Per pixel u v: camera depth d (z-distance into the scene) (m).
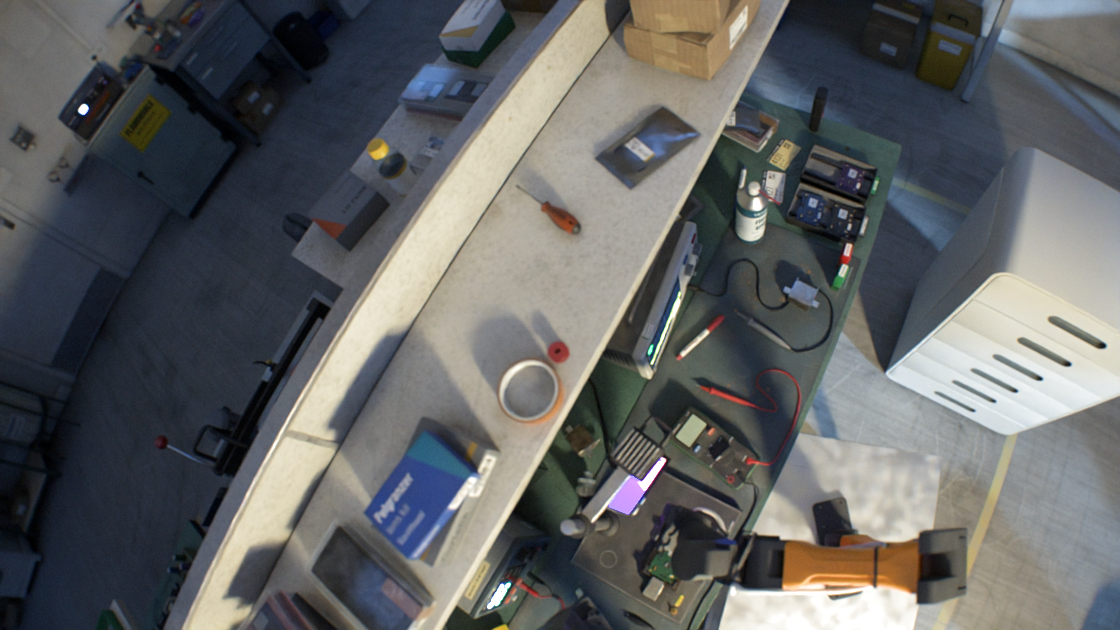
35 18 1.789
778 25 2.305
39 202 2.240
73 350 2.733
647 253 0.739
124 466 2.360
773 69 2.250
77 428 2.607
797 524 0.934
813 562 0.599
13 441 2.187
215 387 2.367
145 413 2.453
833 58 2.197
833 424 1.635
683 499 0.961
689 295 1.134
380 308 0.719
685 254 1.007
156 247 2.993
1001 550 1.309
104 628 0.689
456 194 0.764
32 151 2.093
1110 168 1.631
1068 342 0.876
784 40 2.305
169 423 2.371
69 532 2.312
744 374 1.038
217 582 0.596
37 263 2.343
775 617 0.875
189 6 2.561
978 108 1.913
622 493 0.852
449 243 0.797
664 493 0.974
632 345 0.963
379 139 0.755
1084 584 1.155
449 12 3.041
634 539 0.954
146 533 2.151
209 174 2.897
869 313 1.738
